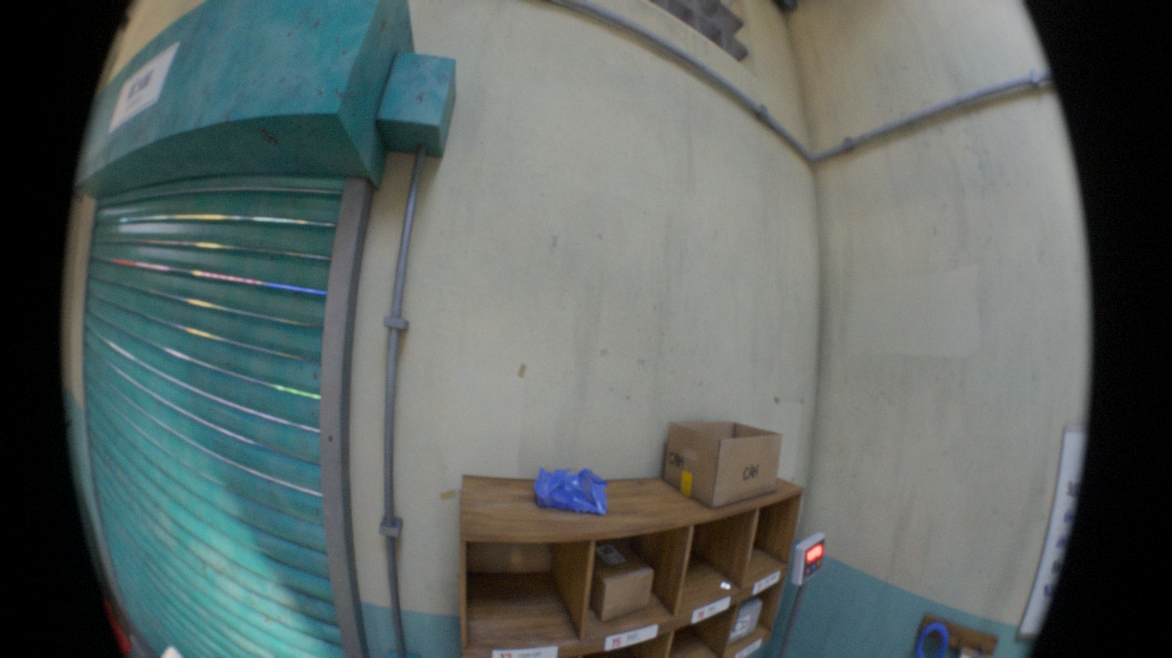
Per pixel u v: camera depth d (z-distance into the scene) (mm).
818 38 1278
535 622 689
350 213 682
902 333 936
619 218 1017
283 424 628
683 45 1144
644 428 1038
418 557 792
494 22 878
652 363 1050
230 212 543
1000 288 402
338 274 673
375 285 773
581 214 974
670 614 748
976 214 504
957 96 465
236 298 561
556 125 950
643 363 1039
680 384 1088
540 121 932
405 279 802
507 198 899
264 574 552
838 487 1190
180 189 424
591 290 982
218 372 534
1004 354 380
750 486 859
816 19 1258
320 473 660
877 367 1063
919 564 647
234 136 378
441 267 836
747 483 853
